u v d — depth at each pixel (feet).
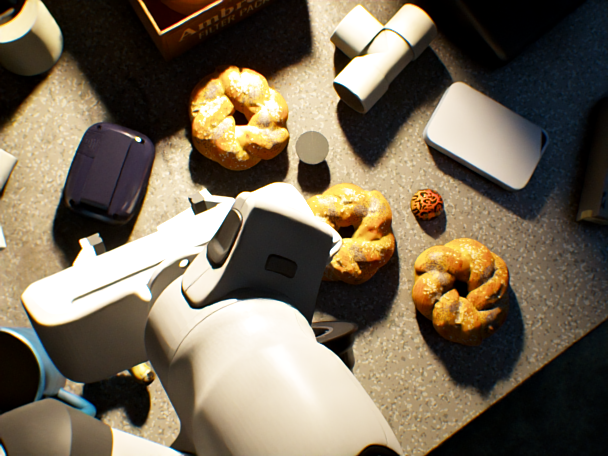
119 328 1.588
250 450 1.145
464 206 2.379
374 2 2.430
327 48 2.400
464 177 2.390
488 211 2.384
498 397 2.320
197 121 2.246
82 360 1.585
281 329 1.350
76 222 2.272
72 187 2.203
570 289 2.378
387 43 2.284
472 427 5.277
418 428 2.289
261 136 2.249
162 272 1.610
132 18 2.357
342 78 2.270
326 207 2.243
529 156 2.359
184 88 2.346
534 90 2.442
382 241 2.259
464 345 2.329
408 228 2.356
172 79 2.346
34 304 1.626
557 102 2.444
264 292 1.437
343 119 2.378
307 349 1.283
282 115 2.276
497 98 2.429
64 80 2.317
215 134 2.238
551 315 2.363
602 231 2.408
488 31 2.330
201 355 1.335
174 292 1.466
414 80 2.412
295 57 2.387
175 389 1.371
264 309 1.384
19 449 1.084
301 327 1.404
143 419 2.224
